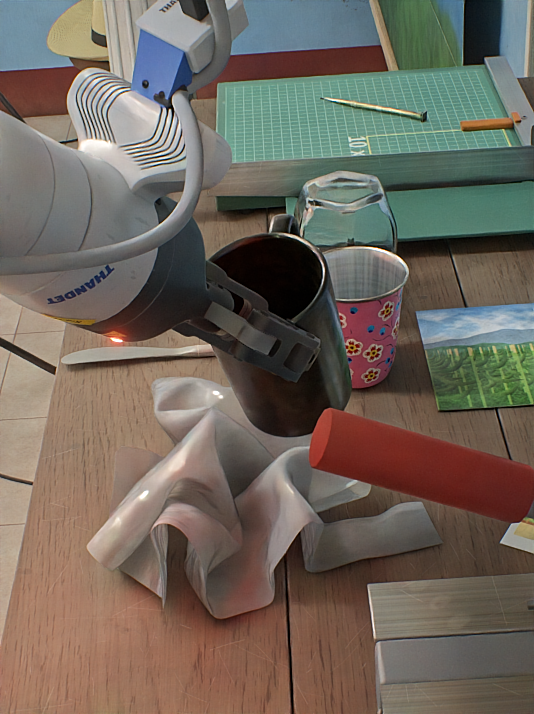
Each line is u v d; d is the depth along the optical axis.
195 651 0.795
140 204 0.569
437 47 2.138
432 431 0.968
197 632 0.809
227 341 0.658
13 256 0.510
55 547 0.884
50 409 1.023
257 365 0.626
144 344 1.095
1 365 2.515
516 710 0.677
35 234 0.510
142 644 0.803
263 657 0.788
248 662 0.785
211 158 0.555
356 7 3.417
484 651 0.713
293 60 3.496
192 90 0.571
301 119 1.398
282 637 0.801
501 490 0.569
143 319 0.597
